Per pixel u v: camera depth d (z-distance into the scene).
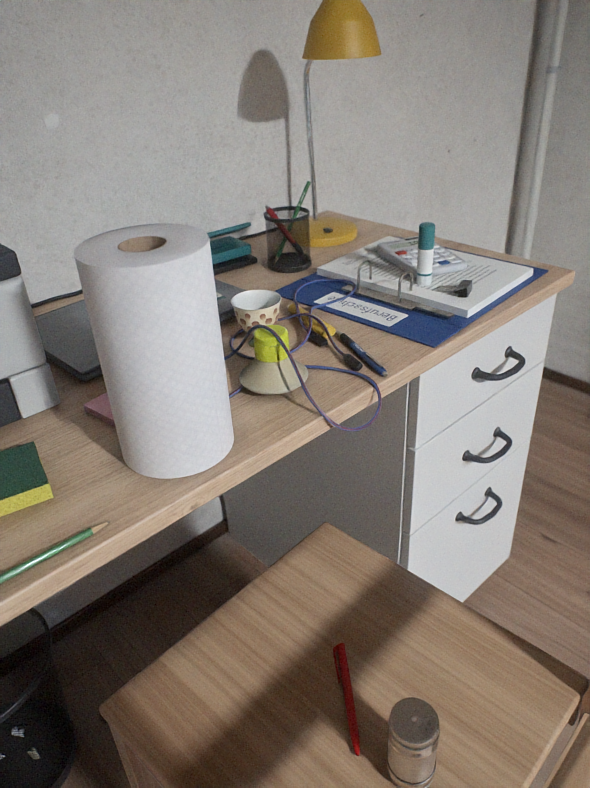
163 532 1.489
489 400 1.082
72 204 1.061
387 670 0.780
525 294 1.009
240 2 1.136
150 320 0.563
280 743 0.710
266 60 1.216
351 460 1.098
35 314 1.036
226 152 1.230
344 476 1.133
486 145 1.817
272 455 0.704
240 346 0.826
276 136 1.298
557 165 1.886
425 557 1.137
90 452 0.704
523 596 1.414
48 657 1.009
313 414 0.747
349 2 0.964
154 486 0.649
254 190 1.309
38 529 0.603
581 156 1.825
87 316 0.970
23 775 1.020
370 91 1.431
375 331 0.924
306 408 0.759
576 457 1.820
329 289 1.057
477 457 1.081
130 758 0.772
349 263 1.120
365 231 1.318
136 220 1.151
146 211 1.159
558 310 2.068
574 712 0.767
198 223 1.245
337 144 1.421
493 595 1.421
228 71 1.170
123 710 0.752
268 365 0.774
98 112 1.035
